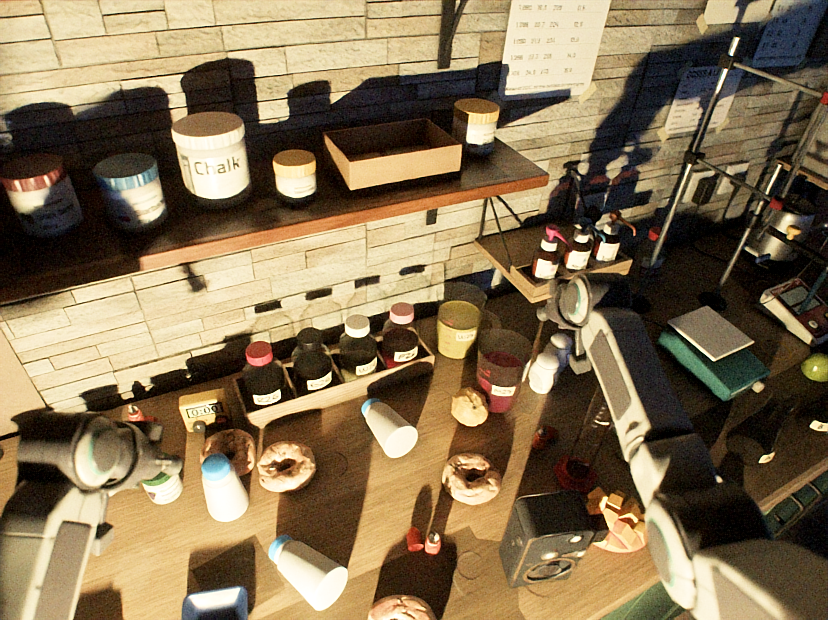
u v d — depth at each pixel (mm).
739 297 1286
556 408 990
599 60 982
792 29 1161
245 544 761
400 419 879
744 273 1368
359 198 724
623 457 897
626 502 822
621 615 897
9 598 383
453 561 760
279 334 1034
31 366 831
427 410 972
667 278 1331
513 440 930
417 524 802
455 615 702
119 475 498
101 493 510
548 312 790
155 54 658
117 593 695
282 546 723
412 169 745
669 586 450
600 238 1046
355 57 778
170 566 729
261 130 778
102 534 503
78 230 634
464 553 770
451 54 844
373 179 726
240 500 782
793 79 1287
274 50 720
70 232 630
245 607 676
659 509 456
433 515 814
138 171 599
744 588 334
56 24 590
